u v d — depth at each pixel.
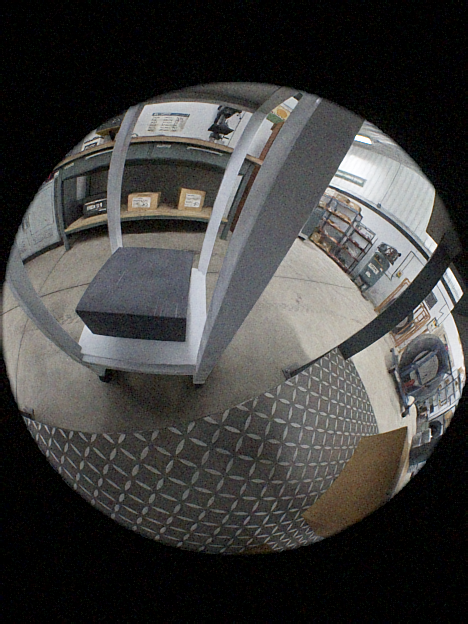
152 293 0.249
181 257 0.352
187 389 0.438
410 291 0.162
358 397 0.292
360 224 2.491
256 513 0.067
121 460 0.078
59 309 0.320
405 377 0.921
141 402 0.345
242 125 0.486
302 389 0.258
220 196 0.291
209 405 0.430
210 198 1.344
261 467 0.140
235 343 0.626
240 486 0.109
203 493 0.088
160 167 0.746
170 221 1.266
